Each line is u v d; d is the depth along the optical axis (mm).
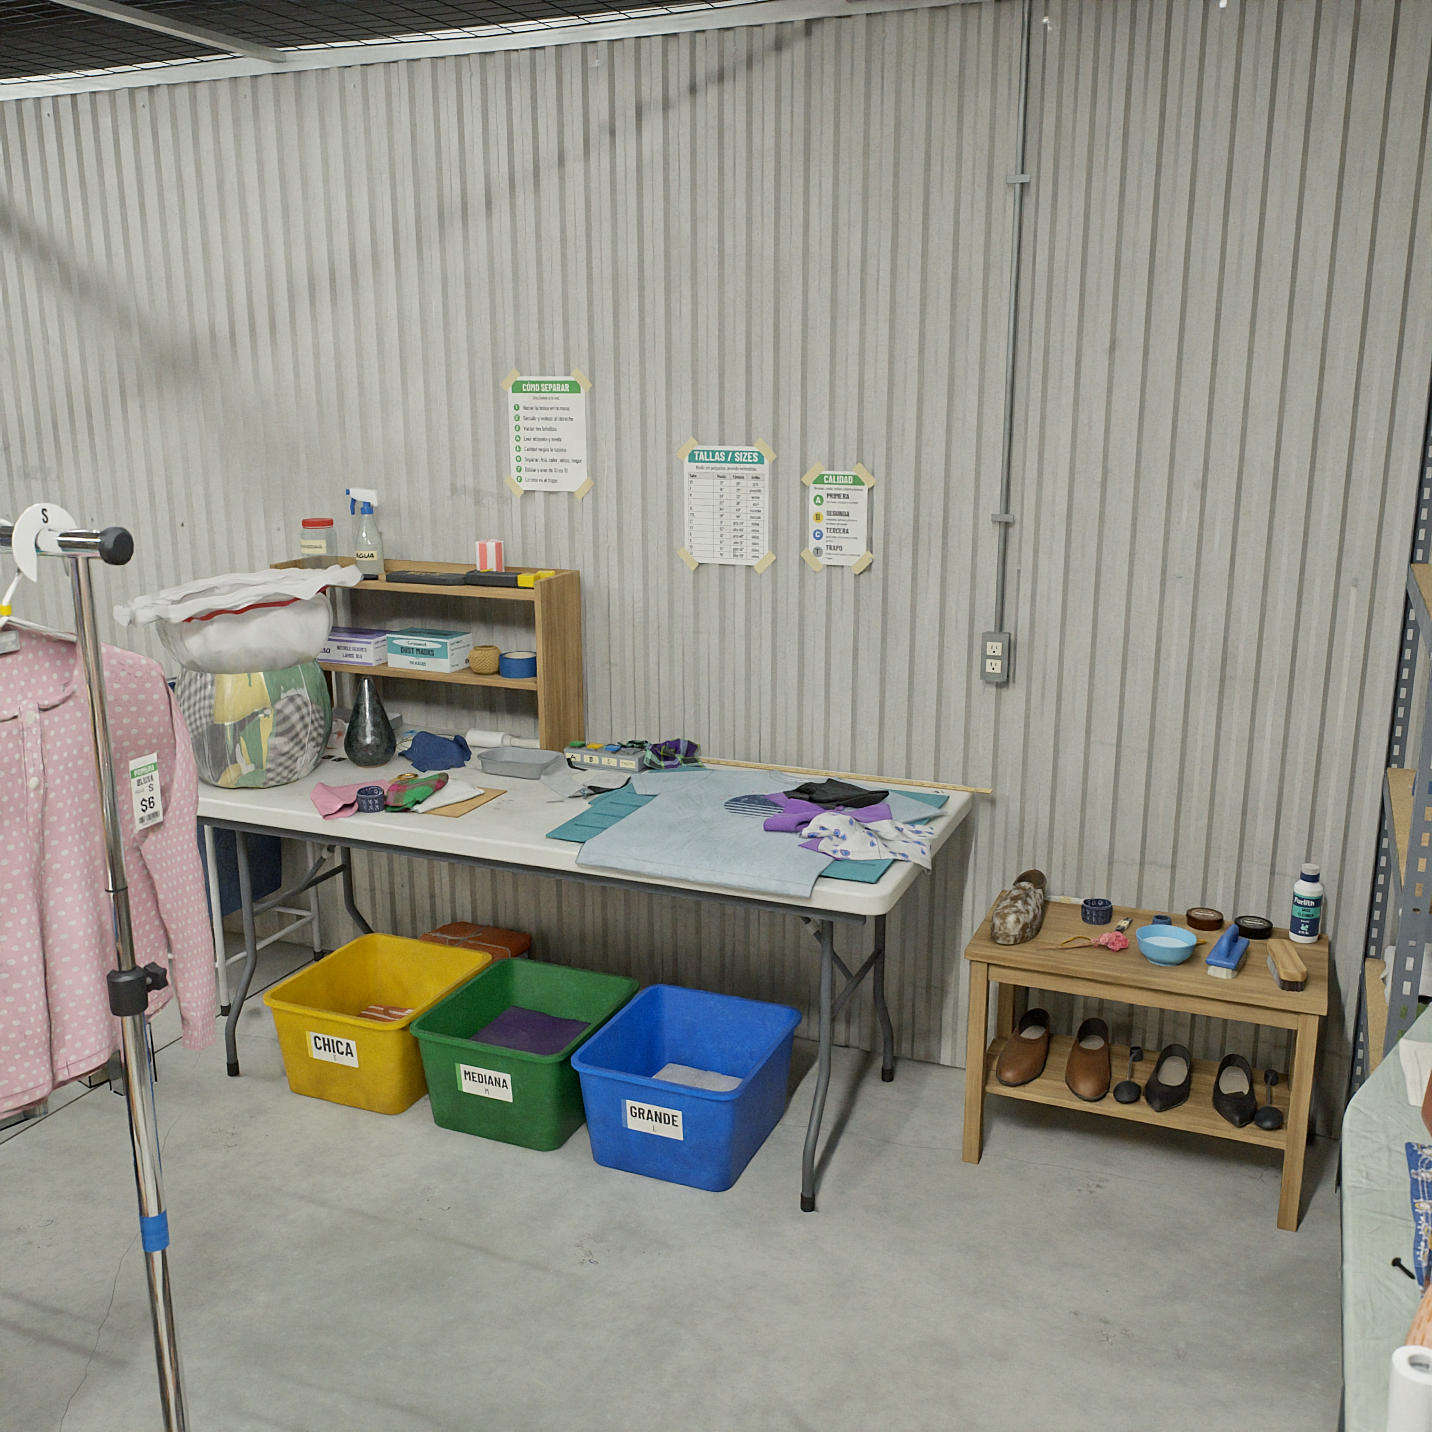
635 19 3213
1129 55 2844
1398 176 2713
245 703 3221
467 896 3966
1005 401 3068
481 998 3454
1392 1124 1600
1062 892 3295
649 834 2914
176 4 3808
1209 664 3046
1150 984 2835
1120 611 3094
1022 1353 2503
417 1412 2369
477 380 3599
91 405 4112
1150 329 2953
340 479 3816
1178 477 2997
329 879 4149
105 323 4024
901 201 3091
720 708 3530
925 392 3164
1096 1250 2792
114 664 1752
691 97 3211
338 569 3518
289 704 3259
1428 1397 1090
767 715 3480
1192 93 2812
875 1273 2725
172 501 4073
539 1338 2547
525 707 3750
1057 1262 2756
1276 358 2861
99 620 4290
